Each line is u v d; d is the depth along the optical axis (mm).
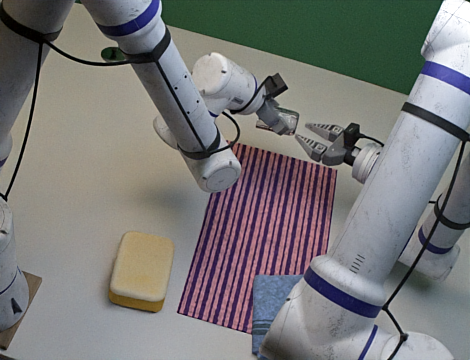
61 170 1798
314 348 1187
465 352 1482
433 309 1552
